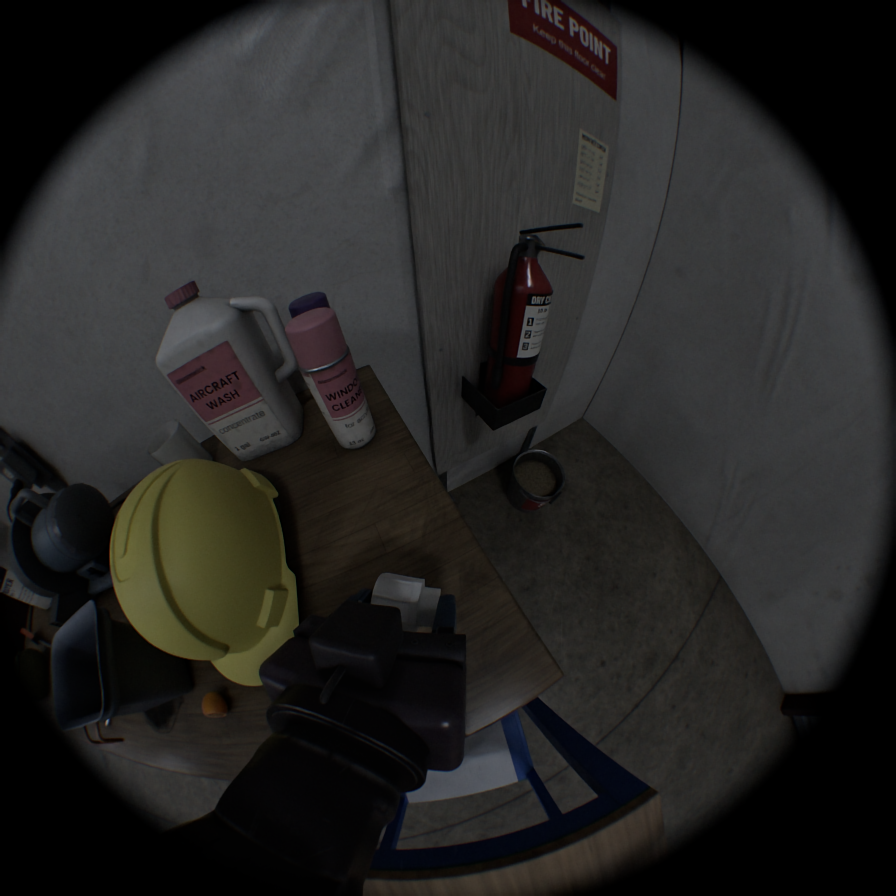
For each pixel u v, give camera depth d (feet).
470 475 4.211
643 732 1.144
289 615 0.611
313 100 0.351
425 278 1.333
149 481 0.415
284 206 0.749
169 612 0.285
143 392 0.884
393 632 0.271
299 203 0.776
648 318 2.774
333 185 0.779
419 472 1.044
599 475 4.186
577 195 1.138
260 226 0.762
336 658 0.213
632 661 1.998
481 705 0.469
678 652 1.798
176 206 0.417
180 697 0.326
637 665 1.929
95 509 0.497
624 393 3.885
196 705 0.332
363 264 1.211
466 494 4.202
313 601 0.704
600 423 4.771
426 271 1.299
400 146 0.722
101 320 0.459
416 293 1.521
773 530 1.325
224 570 0.454
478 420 2.798
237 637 0.440
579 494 3.983
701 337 2.050
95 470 0.801
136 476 1.122
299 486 1.026
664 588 2.575
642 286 2.584
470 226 1.162
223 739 0.273
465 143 0.720
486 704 0.469
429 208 0.993
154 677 0.256
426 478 1.023
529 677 0.510
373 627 0.262
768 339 1.067
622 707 1.565
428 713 0.169
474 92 0.451
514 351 1.603
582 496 3.950
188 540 0.401
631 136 0.709
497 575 0.749
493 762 1.126
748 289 1.067
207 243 0.657
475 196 1.009
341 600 0.712
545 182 1.016
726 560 2.215
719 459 2.300
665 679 1.598
